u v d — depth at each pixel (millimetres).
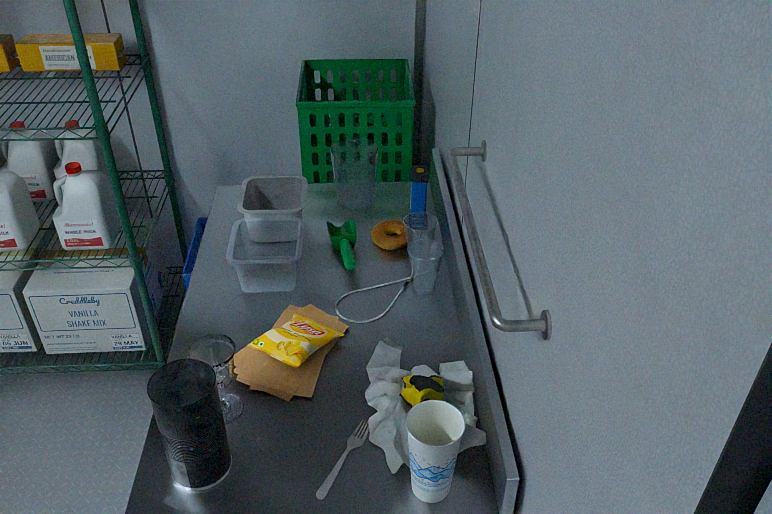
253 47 2242
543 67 889
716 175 475
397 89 2218
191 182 2521
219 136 2420
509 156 1093
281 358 1302
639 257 607
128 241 2004
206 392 1127
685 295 524
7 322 2247
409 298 1519
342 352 1383
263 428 1228
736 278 454
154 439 1207
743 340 448
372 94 2225
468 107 1456
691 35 504
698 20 494
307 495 1118
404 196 1863
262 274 1585
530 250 979
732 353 461
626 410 646
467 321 1348
